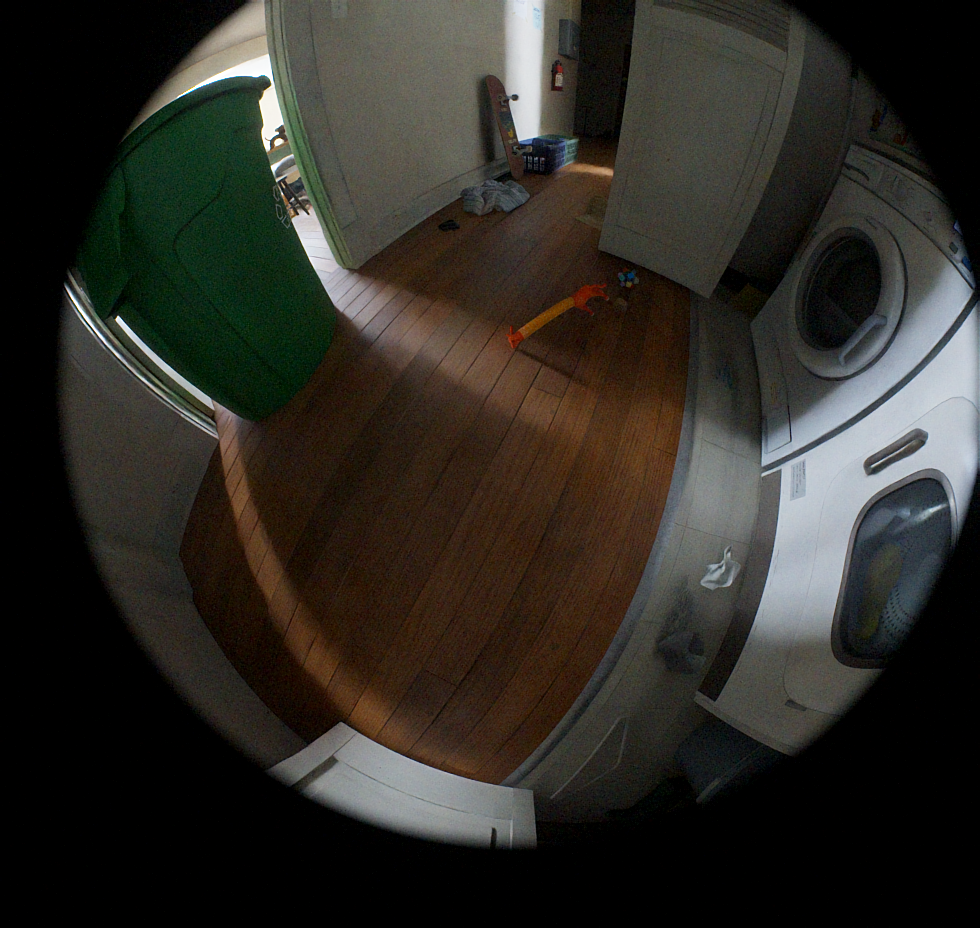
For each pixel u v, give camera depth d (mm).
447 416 614
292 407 614
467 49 638
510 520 494
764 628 207
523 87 1191
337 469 532
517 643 355
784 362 523
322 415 606
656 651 316
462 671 312
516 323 766
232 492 450
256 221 329
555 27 859
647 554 445
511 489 528
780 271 706
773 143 296
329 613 344
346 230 810
